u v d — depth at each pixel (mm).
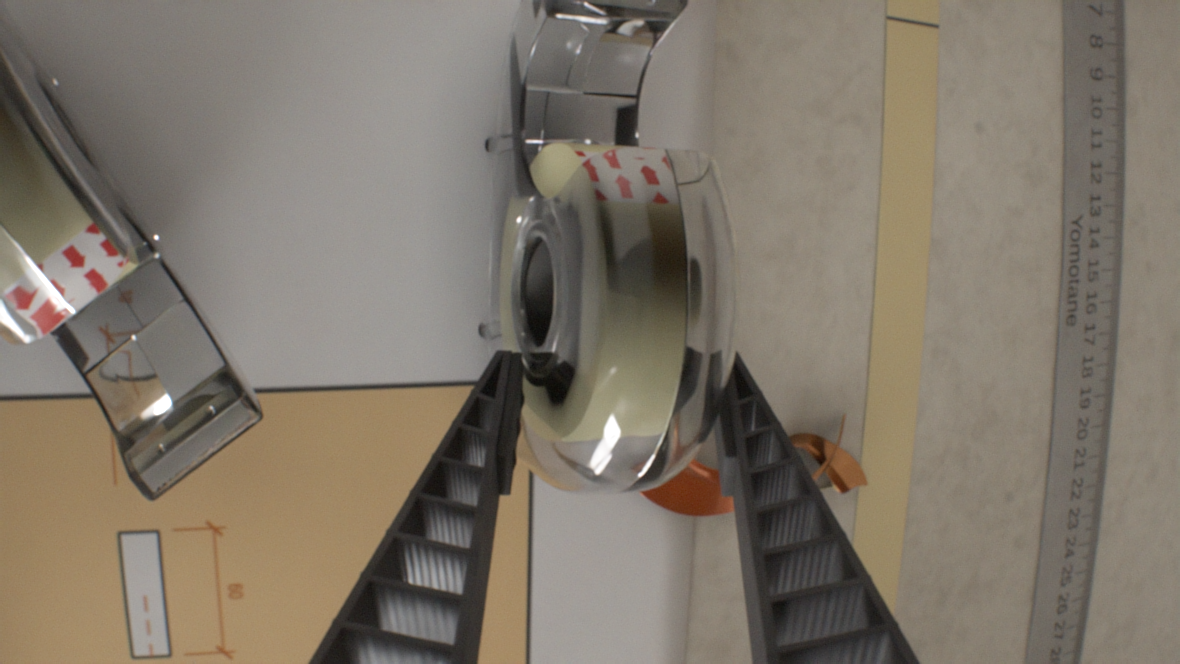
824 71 257
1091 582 326
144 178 201
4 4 184
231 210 209
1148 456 329
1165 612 349
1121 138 300
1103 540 326
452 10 220
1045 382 303
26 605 202
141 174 201
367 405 226
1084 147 294
